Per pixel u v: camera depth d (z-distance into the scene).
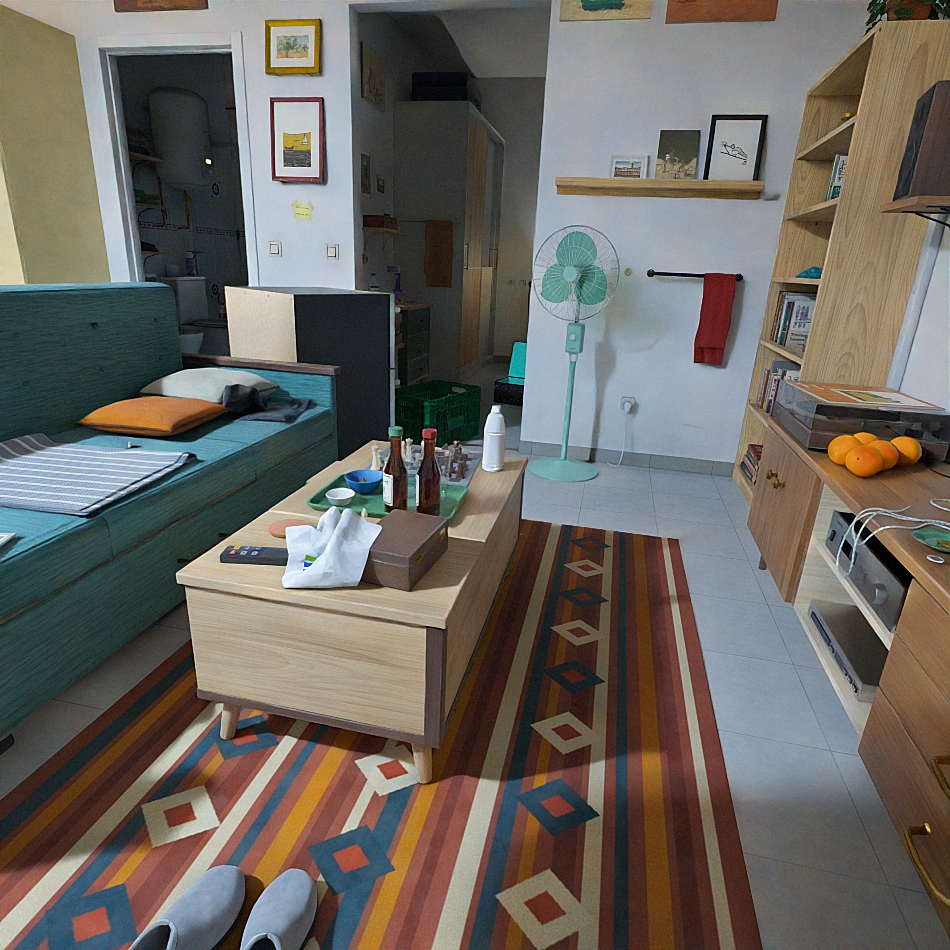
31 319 1.909
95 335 2.152
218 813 1.158
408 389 3.659
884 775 1.087
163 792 1.197
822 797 1.265
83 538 1.361
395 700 1.167
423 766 1.231
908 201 1.663
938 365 1.866
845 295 2.144
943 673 0.949
